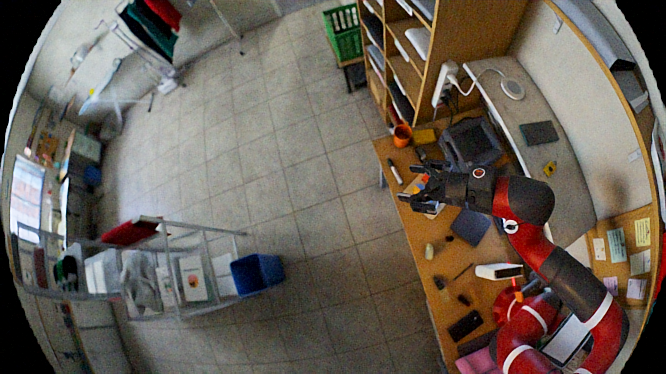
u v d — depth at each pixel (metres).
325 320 1.647
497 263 0.863
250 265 1.742
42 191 1.404
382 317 1.588
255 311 1.746
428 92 0.870
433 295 0.885
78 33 1.041
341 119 2.025
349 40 1.718
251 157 2.089
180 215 2.090
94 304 1.678
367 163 1.889
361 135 1.957
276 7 2.412
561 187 0.527
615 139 0.324
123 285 0.992
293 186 1.948
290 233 1.857
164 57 1.997
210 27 2.329
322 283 1.722
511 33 0.576
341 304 1.660
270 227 1.897
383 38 1.102
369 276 1.679
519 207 0.351
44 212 1.413
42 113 1.300
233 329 1.733
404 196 0.530
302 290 1.732
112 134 2.713
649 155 0.110
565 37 0.366
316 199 1.888
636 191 0.257
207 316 1.796
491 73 0.652
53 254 1.439
